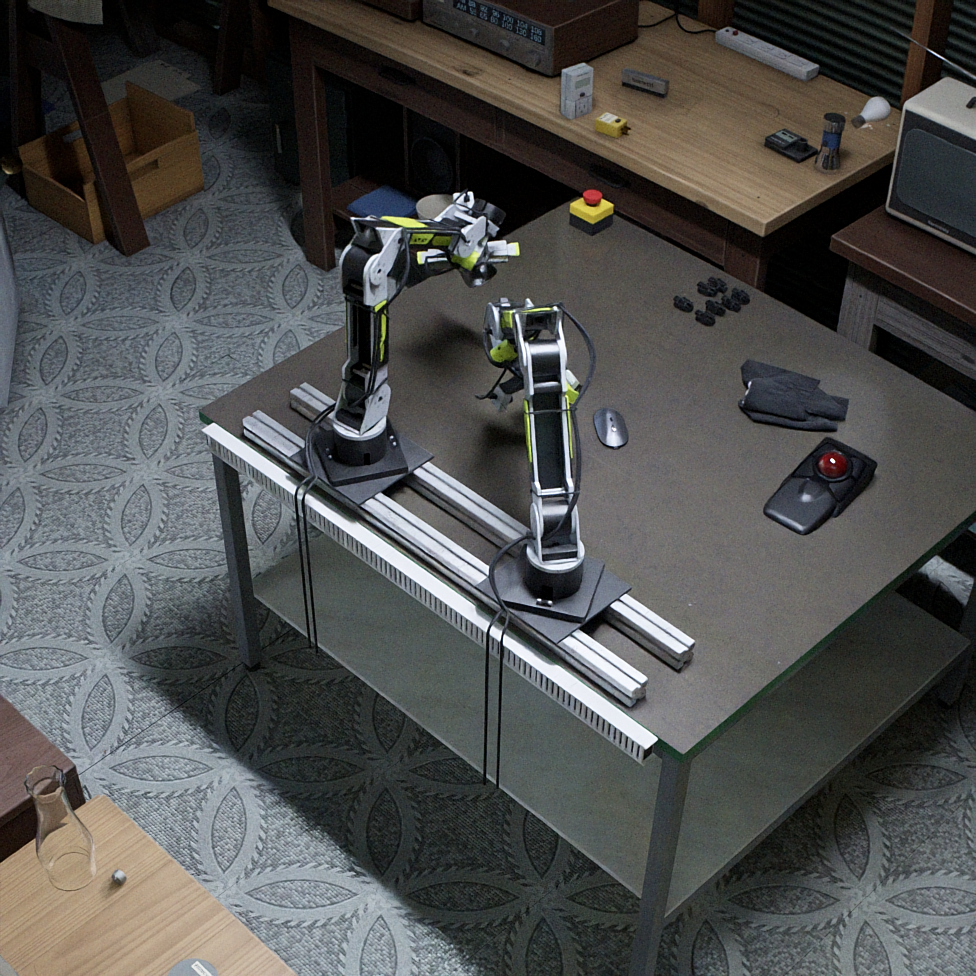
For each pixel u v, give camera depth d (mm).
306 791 3544
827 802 3468
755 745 3270
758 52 3701
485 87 3661
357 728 3641
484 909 3346
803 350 3226
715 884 3357
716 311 3292
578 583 2743
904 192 3308
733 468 3018
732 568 2862
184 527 4050
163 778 3582
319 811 3511
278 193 4950
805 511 2917
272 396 3194
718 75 3675
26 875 2511
